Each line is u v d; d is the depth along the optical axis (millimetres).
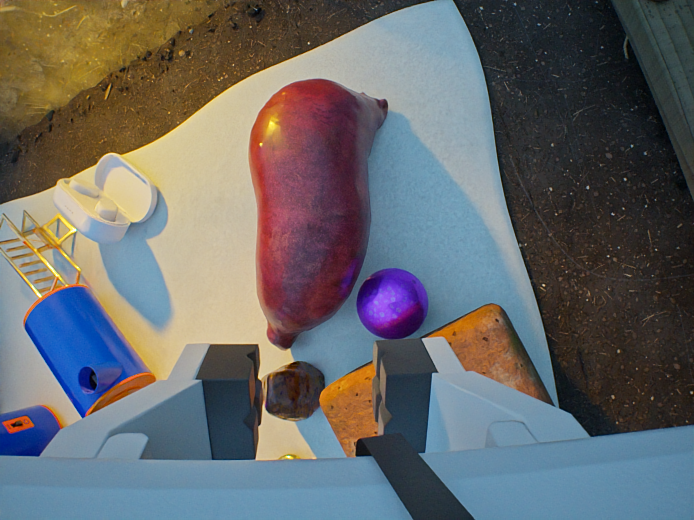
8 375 423
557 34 274
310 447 314
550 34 276
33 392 410
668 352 247
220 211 346
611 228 260
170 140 365
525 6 282
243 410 81
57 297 335
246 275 336
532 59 279
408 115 302
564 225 270
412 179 300
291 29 336
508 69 283
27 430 359
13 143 439
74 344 319
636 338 253
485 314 223
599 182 264
